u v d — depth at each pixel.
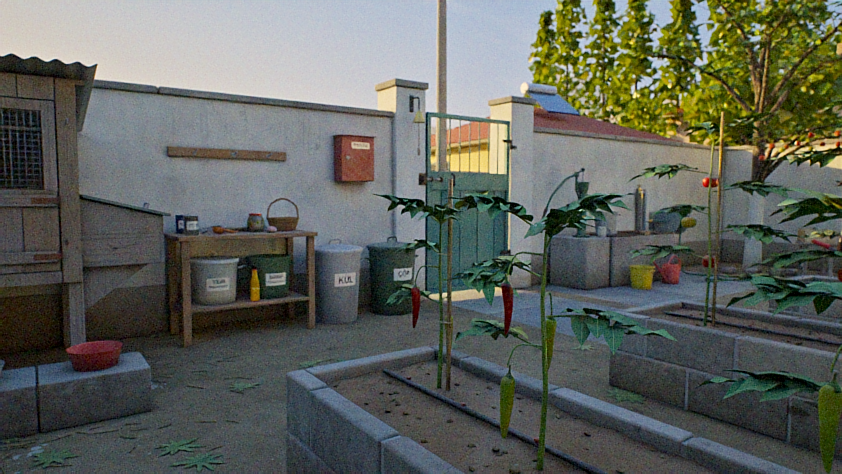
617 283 5.533
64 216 2.498
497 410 1.488
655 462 1.189
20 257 2.401
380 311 4.192
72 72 2.466
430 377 1.741
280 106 3.988
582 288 5.348
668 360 2.366
